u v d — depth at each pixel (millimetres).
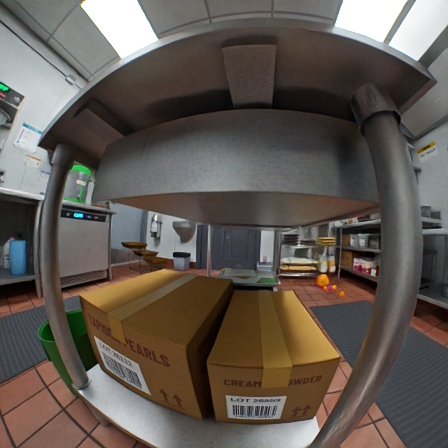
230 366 152
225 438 101
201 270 2239
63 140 128
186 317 231
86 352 175
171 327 189
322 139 142
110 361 154
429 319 471
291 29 57
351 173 137
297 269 1829
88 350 184
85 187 777
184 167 150
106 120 125
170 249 2375
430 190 814
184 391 142
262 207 244
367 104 86
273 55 78
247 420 136
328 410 219
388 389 209
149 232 2429
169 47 67
